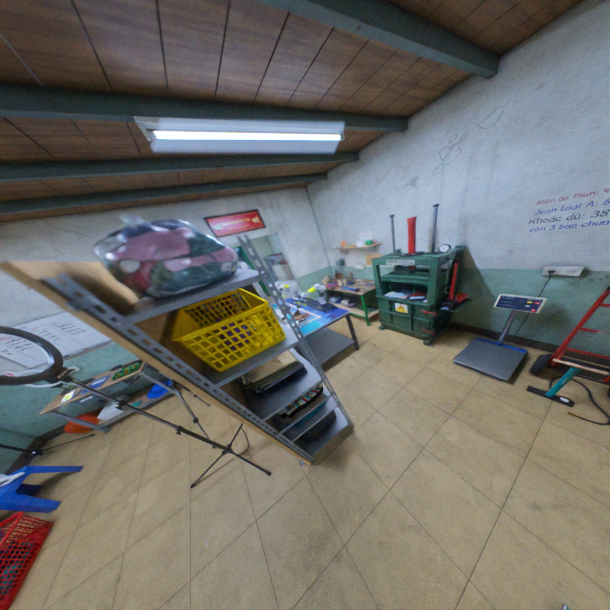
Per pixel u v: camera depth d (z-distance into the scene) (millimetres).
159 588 965
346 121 1195
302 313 2209
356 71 870
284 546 998
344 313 1947
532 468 1052
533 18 823
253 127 953
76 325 1935
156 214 1965
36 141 814
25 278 345
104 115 697
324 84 900
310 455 1282
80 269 516
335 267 3441
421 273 1879
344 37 698
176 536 1135
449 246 1395
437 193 1600
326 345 2318
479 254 1647
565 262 1300
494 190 1339
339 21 578
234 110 885
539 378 1509
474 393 1519
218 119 867
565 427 1185
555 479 995
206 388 648
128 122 836
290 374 1033
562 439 1136
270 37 635
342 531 999
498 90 1081
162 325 747
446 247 1414
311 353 887
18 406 1928
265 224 2609
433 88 1149
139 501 1358
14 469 1808
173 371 556
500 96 1088
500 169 1258
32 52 522
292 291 2358
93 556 1139
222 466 1449
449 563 838
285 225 2772
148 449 1743
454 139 1330
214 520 1163
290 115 1016
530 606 714
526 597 732
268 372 977
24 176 929
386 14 626
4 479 1360
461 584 787
